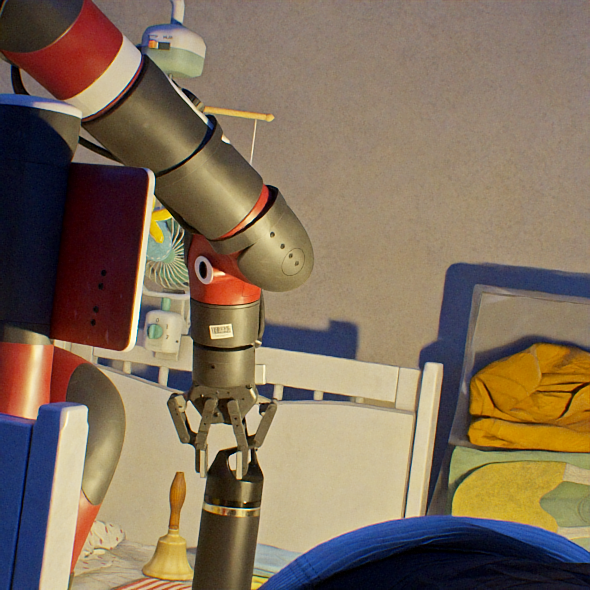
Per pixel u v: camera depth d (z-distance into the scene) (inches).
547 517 77.71
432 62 105.36
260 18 110.29
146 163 49.29
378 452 83.56
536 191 102.43
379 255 106.48
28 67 46.86
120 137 48.44
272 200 52.68
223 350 59.34
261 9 110.28
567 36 101.92
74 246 45.56
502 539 32.04
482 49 104.06
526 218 102.64
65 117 45.30
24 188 44.80
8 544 37.27
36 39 45.66
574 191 101.48
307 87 108.80
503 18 103.57
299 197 108.85
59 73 46.69
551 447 82.42
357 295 107.03
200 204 50.67
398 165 106.11
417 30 105.82
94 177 45.26
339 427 84.47
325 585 31.49
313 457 85.00
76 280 45.42
